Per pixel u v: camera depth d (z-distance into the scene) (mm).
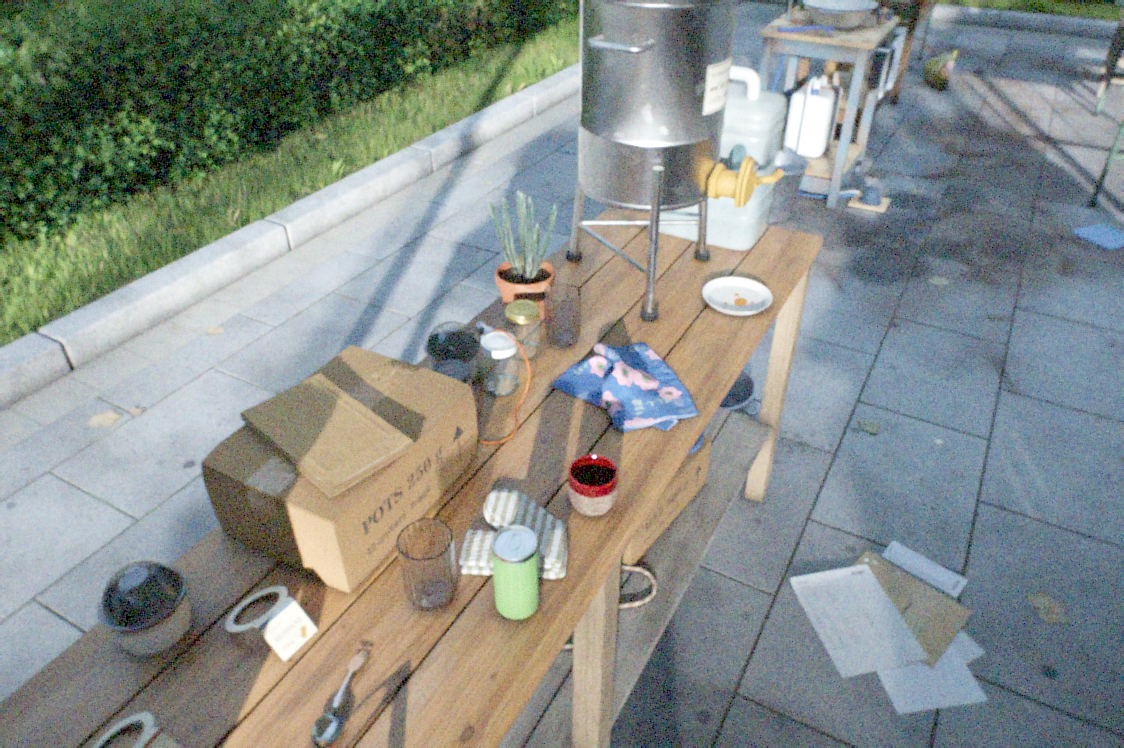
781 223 3714
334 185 3767
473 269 3344
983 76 5675
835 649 1853
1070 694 1762
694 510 1828
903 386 2683
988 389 2670
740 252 1744
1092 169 4254
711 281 1639
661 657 1836
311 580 1012
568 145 4538
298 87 4272
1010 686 1777
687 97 1320
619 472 1175
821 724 1704
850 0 3729
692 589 1994
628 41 1274
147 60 3433
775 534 2143
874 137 4652
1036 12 6871
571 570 1026
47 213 3370
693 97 1324
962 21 6960
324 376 1144
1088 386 2684
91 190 3425
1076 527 2165
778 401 2028
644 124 1341
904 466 2362
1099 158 4386
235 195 3682
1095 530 2157
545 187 4050
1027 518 2193
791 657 1837
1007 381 2707
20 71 3232
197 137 3724
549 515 1092
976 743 1670
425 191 3999
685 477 1767
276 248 3397
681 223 1667
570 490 1089
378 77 4728
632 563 1692
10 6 3428
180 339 2905
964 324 3000
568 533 1077
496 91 4972
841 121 4360
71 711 867
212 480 1005
